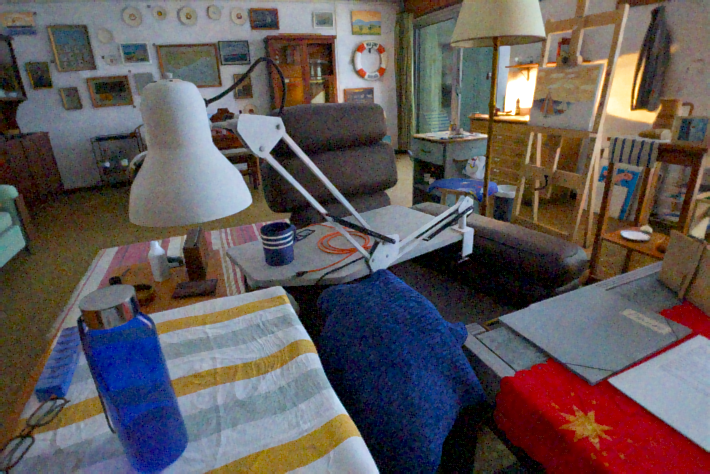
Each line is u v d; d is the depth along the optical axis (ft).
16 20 14.052
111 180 17.116
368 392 2.182
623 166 10.235
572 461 1.813
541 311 2.868
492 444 4.005
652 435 1.815
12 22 14.026
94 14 15.023
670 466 1.653
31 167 13.484
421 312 2.352
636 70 9.323
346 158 4.704
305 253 3.382
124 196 15.602
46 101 15.356
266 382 1.879
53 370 1.891
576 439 1.825
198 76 17.206
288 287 3.303
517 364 2.376
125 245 10.117
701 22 8.152
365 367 2.205
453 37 5.493
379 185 5.038
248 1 16.984
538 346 2.494
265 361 2.030
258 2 17.148
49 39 14.722
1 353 5.845
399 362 2.133
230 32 17.131
